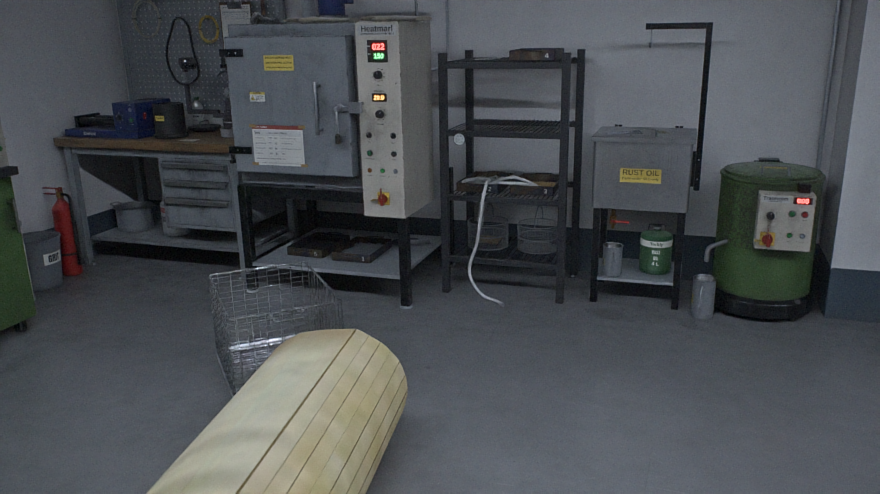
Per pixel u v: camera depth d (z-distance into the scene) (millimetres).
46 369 3344
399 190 3777
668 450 2628
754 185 3564
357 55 3646
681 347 3454
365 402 2311
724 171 3773
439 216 4728
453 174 4620
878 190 3527
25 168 4462
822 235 3993
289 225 4937
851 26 3658
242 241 4195
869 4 3331
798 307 3685
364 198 3852
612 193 3824
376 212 3853
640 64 4099
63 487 2477
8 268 3617
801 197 3424
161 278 4540
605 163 3793
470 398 3018
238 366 3302
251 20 3943
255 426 2027
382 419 2360
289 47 3747
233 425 2069
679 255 3817
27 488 2475
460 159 4578
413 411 2924
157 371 3305
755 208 3588
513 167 4487
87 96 4873
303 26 3789
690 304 3974
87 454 2667
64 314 3990
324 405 2166
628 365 3282
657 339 3545
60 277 4441
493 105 4420
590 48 4158
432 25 4401
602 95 4208
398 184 3770
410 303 3991
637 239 4374
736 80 3970
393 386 2527
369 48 3608
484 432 2765
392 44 3575
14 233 3634
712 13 3917
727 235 3739
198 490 1761
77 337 3688
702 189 4180
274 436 1956
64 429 2837
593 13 4102
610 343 3510
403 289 3958
